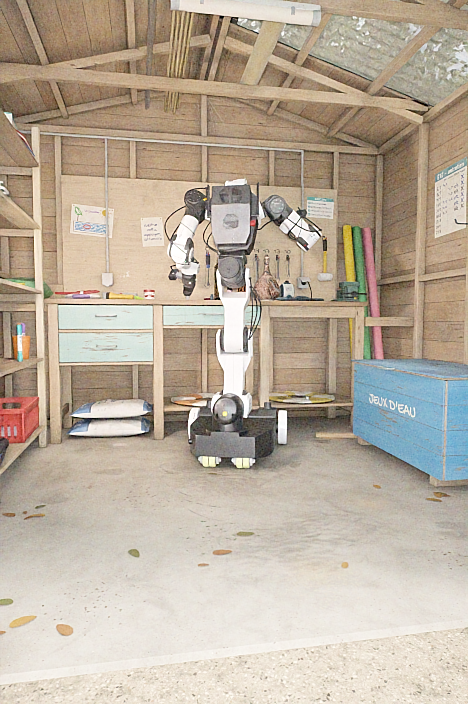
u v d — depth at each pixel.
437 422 2.054
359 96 2.894
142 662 1.014
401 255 3.391
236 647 1.056
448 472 2.038
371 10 2.035
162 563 1.423
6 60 2.547
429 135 3.045
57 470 2.317
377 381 2.584
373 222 3.701
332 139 3.601
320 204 3.549
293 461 2.474
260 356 3.011
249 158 3.500
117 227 3.304
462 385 2.023
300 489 2.058
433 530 1.653
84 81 2.619
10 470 2.316
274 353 3.628
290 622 1.144
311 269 3.570
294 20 1.989
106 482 2.144
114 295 2.975
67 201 3.236
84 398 3.402
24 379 3.322
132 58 2.662
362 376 2.762
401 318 3.139
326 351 3.701
